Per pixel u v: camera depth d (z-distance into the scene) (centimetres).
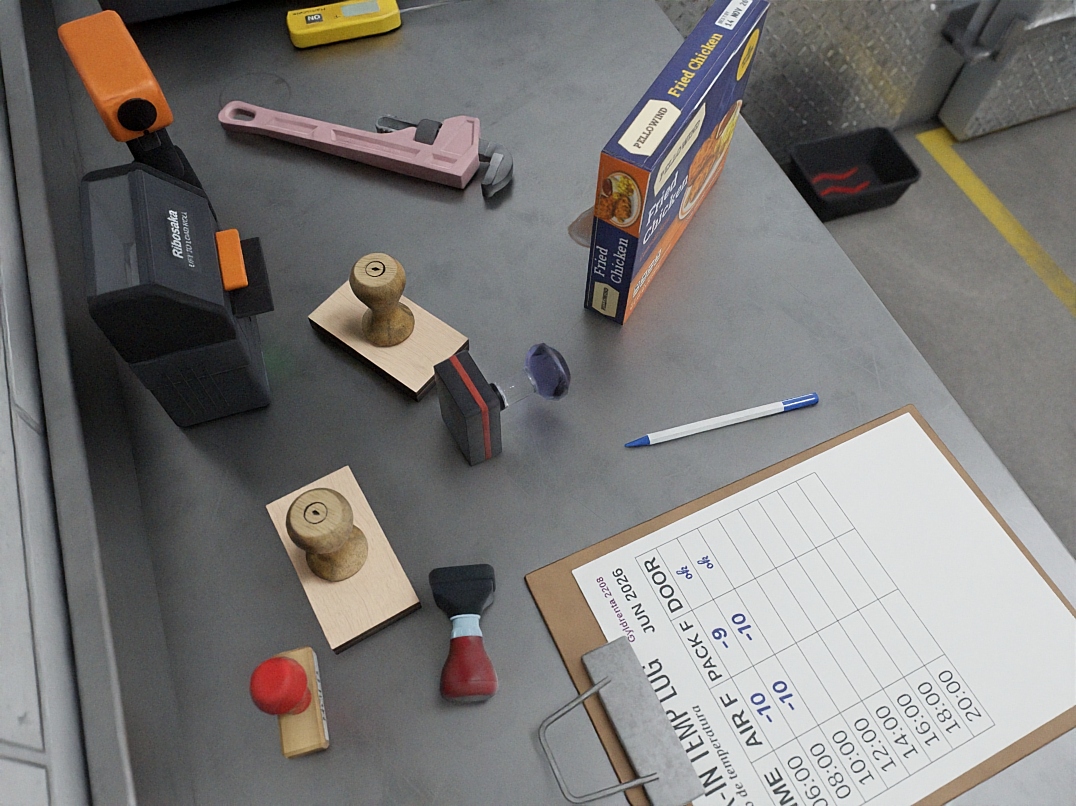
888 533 56.1
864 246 187.2
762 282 67.4
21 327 52.6
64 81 76.6
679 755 48.2
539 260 68.1
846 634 52.6
